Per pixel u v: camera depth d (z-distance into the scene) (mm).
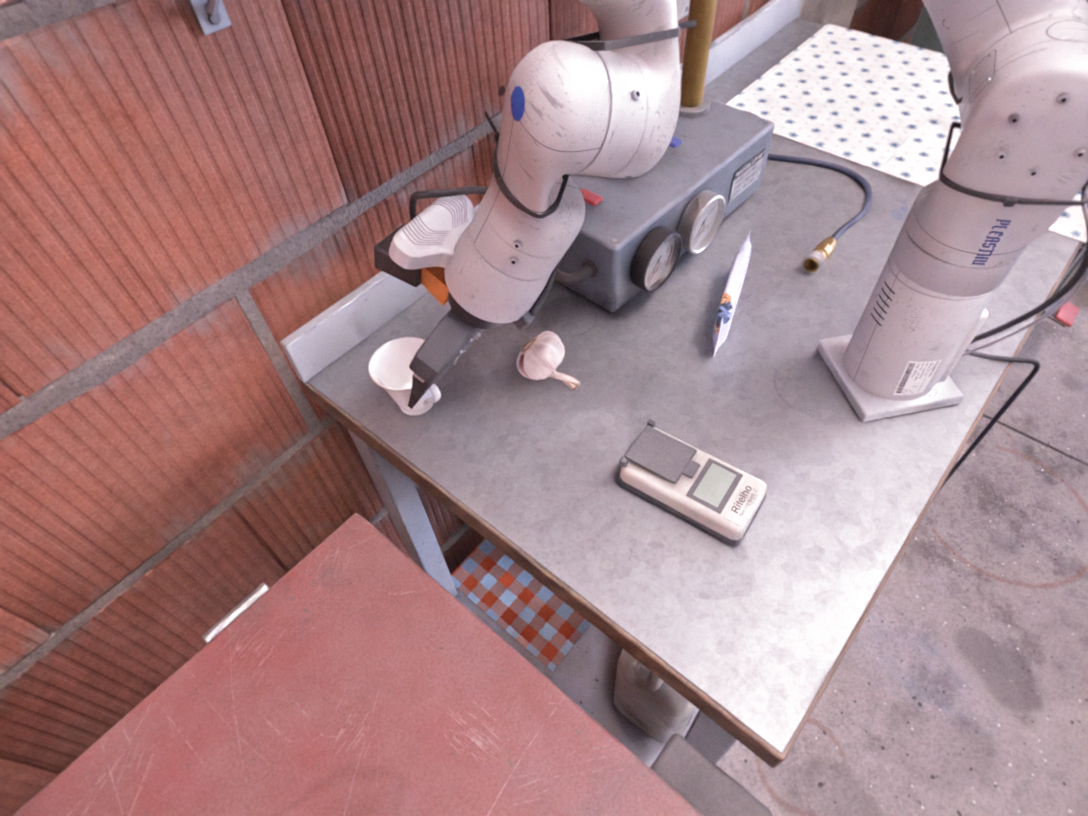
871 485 628
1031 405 1759
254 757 484
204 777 478
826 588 569
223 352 674
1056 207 487
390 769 476
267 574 908
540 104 361
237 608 556
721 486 598
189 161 555
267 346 714
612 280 729
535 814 456
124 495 669
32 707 715
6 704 687
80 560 667
